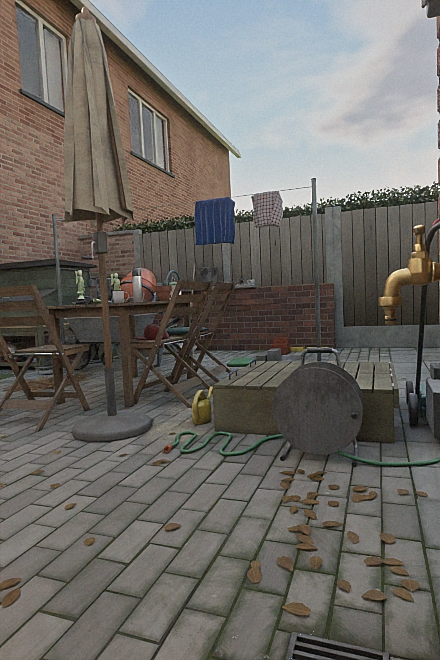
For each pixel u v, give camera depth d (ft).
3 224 18.285
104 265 7.933
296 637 3.011
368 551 3.965
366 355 16.168
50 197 20.955
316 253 13.119
